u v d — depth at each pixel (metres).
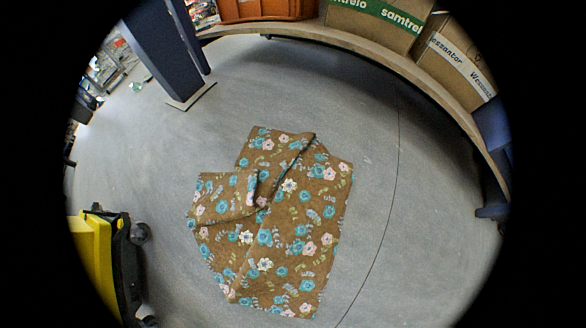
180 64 0.262
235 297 0.174
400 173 0.289
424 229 0.230
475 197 0.249
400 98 0.422
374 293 0.185
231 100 0.373
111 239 0.106
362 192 0.272
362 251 0.225
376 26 0.177
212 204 0.245
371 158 0.303
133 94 0.519
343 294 0.191
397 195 0.268
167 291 0.167
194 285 0.187
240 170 0.266
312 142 0.310
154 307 0.135
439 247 0.204
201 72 0.434
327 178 0.269
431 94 0.161
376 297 0.180
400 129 0.348
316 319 0.170
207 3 3.505
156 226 0.228
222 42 0.677
